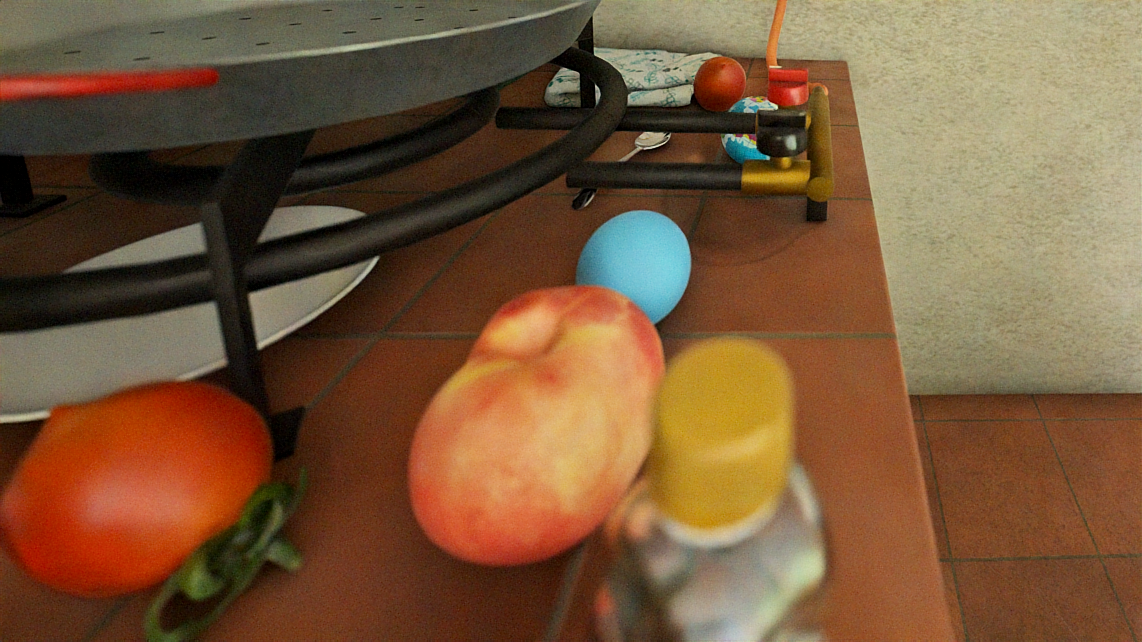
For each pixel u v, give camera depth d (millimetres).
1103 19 885
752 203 472
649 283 313
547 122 464
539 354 236
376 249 282
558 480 196
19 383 272
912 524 240
